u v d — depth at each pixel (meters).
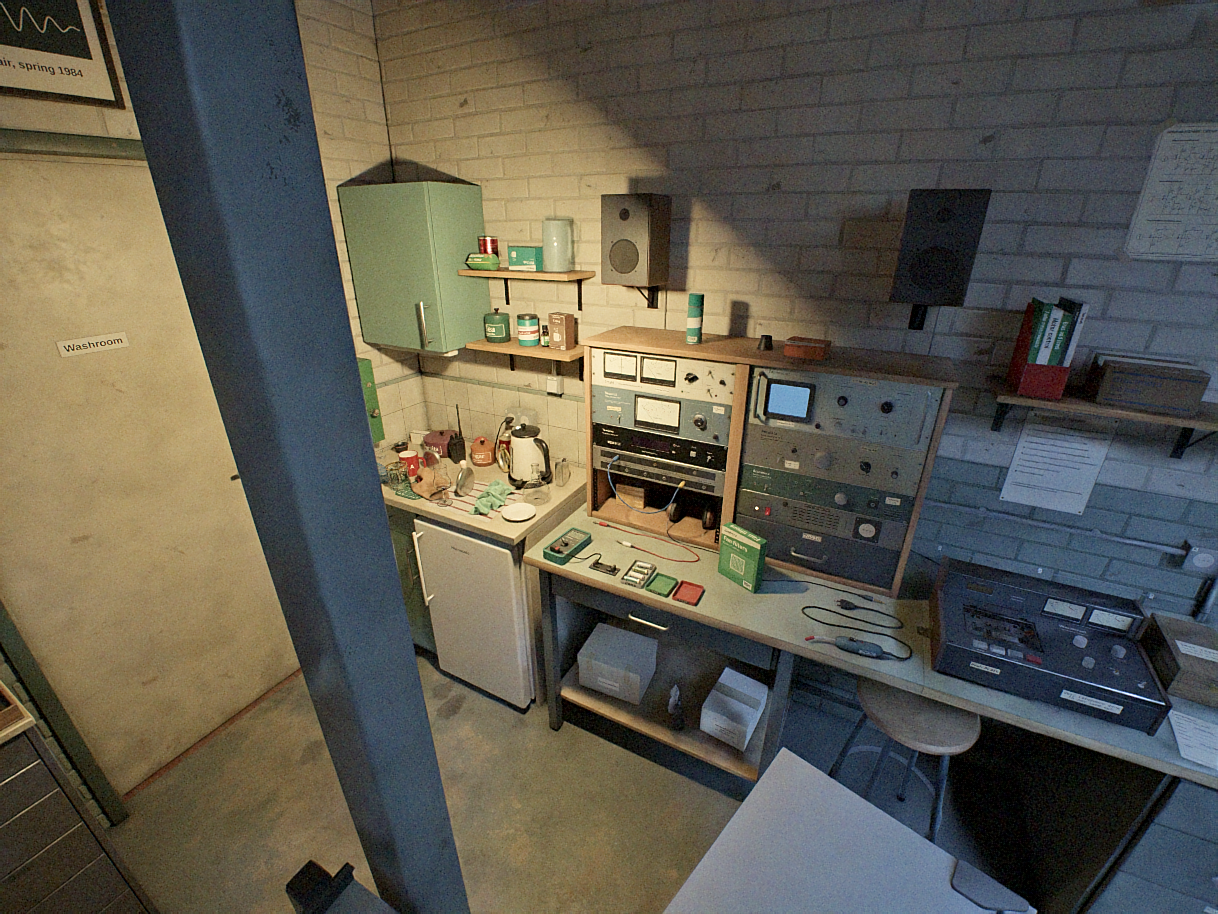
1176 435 1.327
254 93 0.240
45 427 1.450
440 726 2.098
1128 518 1.445
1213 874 1.085
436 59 1.927
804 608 1.488
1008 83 1.246
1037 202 1.298
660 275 1.682
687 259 1.767
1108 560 1.504
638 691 1.957
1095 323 1.329
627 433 1.770
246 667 2.128
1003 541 1.618
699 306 1.585
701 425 1.615
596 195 1.837
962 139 1.324
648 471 1.785
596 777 1.905
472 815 1.773
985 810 1.777
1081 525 1.504
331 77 1.894
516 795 1.840
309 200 0.274
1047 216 1.299
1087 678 1.120
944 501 1.662
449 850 0.509
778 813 0.956
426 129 2.055
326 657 0.358
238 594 2.046
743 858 0.886
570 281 2.006
